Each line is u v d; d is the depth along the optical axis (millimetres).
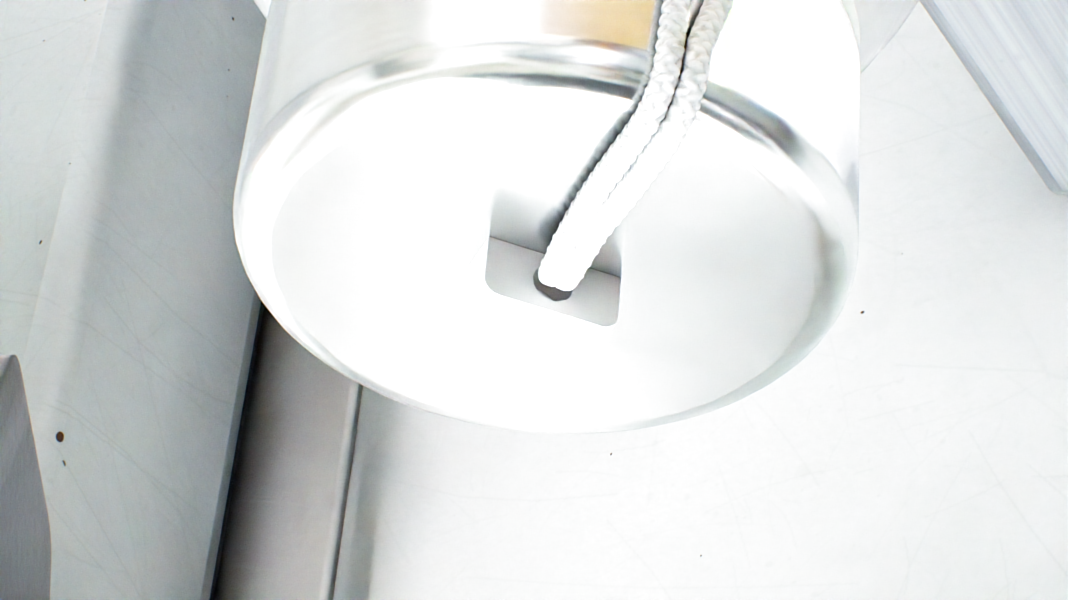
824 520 527
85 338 567
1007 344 528
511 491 577
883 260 558
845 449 535
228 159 634
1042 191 546
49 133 604
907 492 521
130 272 588
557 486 570
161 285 597
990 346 530
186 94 626
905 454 526
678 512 548
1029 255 538
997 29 494
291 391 628
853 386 543
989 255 544
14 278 579
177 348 596
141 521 568
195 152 622
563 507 566
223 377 608
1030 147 520
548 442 579
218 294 615
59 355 561
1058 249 535
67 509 547
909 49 590
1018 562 498
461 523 579
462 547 575
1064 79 504
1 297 577
